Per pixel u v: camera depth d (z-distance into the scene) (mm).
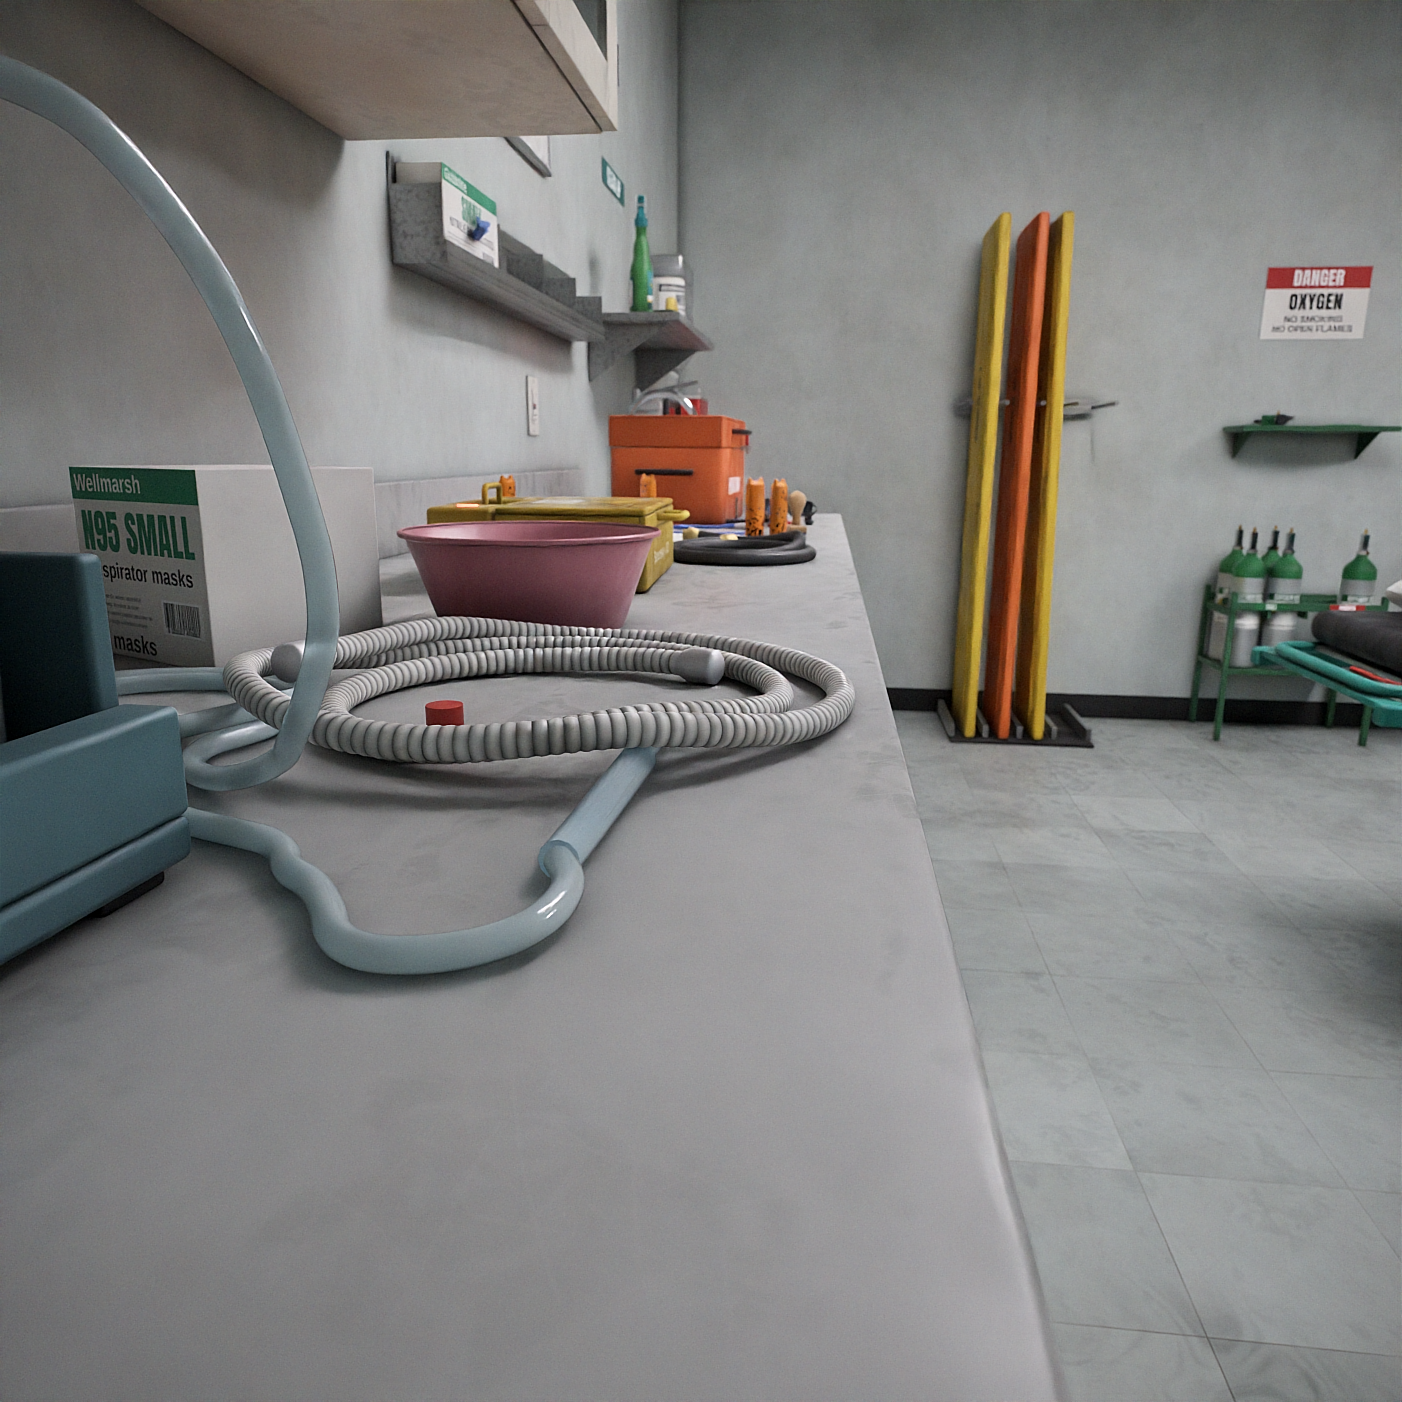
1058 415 3591
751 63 3854
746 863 372
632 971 294
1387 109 3647
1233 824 3041
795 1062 251
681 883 354
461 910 332
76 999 277
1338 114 3668
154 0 874
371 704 599
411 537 779
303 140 1168
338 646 601
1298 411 3905
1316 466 3941
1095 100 3748
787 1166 214
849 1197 205
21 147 764
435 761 442
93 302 844
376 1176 210
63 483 818
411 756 441
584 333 2243
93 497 712
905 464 4119
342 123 1200
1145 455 4005
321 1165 213
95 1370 166
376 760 491
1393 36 3595
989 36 3742
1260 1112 1709
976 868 2705
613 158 2808
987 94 3785
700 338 2903
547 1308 178
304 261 1180
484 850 382
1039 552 3783
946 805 3187
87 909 309
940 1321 176
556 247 2258
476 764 486
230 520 669
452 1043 258
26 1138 221
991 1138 224
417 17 904
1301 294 3810
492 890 347
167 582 684
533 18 909
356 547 755
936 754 3726
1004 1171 214
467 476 1745
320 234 1215
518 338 2005
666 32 3598
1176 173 3771
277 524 698
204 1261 188
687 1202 204
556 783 459
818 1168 214
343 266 1275
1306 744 3890
